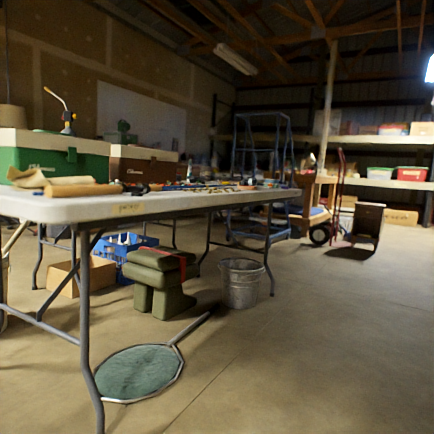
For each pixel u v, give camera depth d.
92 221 0.767
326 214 5.153
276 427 1.052
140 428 1.010
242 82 8.934
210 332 1.637
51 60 4.488
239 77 8.964
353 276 2.755
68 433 0.973
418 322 1.926
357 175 6.847
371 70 7.450
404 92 7.162
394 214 6.362
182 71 6.979
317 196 5.923
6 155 0.930
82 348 0.929
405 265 3.246
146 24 6.077
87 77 5.009
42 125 4.504
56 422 1.011
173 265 1.660
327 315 1.936
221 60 8.025
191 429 1.020
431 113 6.343
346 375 1.357
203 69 7.880
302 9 6.626
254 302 1.983
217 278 2.464
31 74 4.283
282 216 4.462
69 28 4.650
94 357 1.361
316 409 1.146
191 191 1.242
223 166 8.453
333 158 7.432
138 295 1.797
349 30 5.231
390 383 1.323
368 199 7.705
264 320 1.813
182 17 5.357
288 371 1.357
